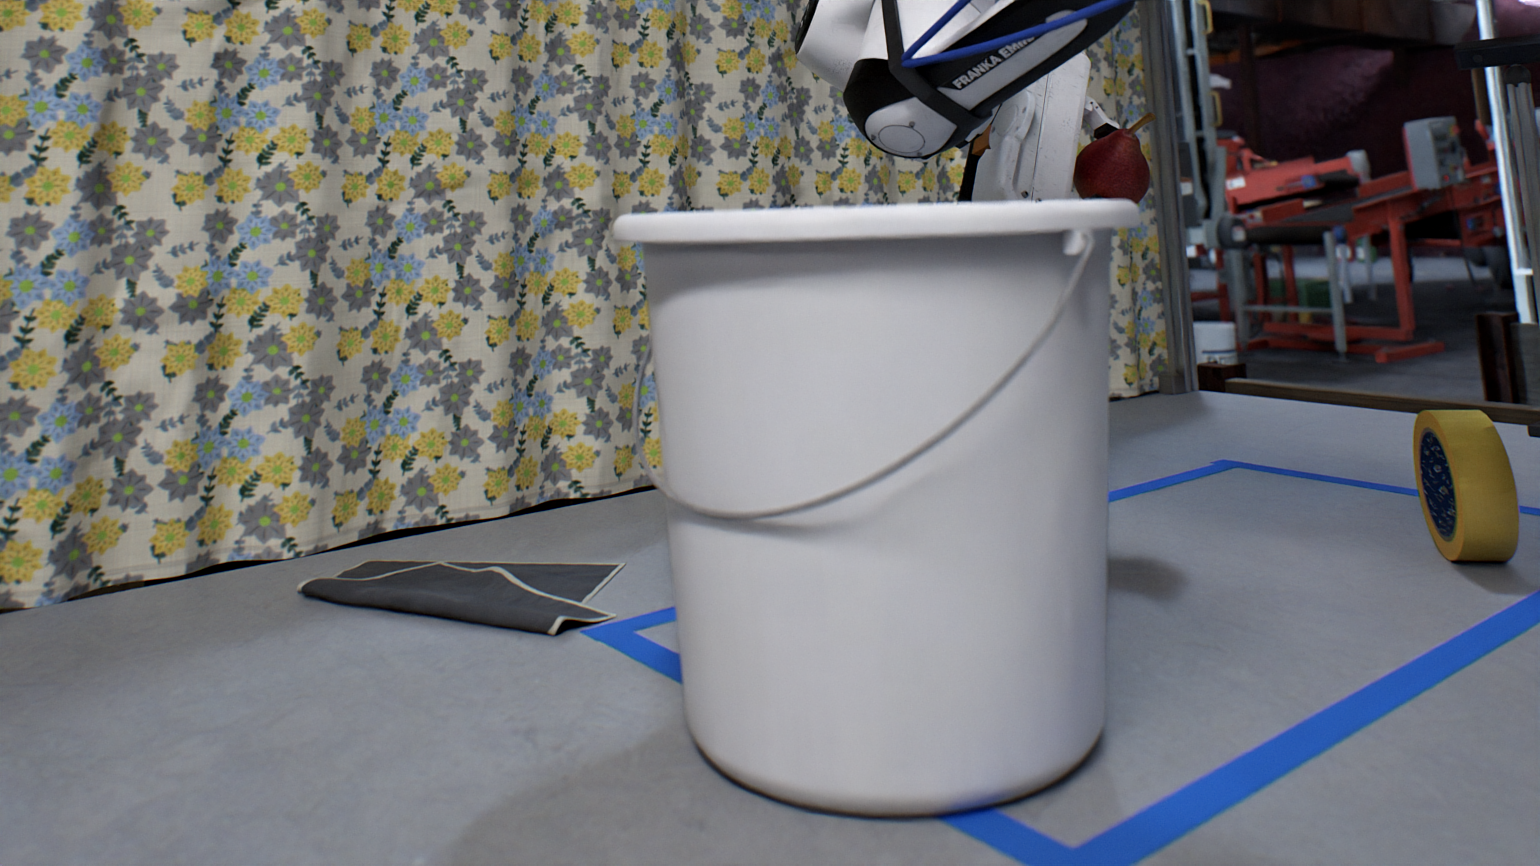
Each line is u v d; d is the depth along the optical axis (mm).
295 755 630
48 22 972
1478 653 721
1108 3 747
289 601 893
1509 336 2741
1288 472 1216
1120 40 1868
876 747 540
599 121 1270
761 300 574
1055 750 563
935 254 562
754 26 1416
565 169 1254
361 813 565
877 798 539
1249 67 21632
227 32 1064
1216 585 865
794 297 567
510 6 1234
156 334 991
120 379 974
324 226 1076
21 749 647
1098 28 796
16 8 965
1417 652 726
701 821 549
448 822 555
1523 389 2714
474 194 1176
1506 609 796
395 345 1120
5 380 920
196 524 985
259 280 1047
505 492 1142
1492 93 4954
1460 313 10332
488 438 1141
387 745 639
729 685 576
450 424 1129
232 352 1031
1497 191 9141
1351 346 7919
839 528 552
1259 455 1303
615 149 1282
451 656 769
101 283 971
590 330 1228
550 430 1205
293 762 622
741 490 574
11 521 906
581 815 557
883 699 542
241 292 1042
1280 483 1171
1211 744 611
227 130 1053
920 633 544
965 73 845
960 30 849
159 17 1032
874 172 1492
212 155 1038
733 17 1402
